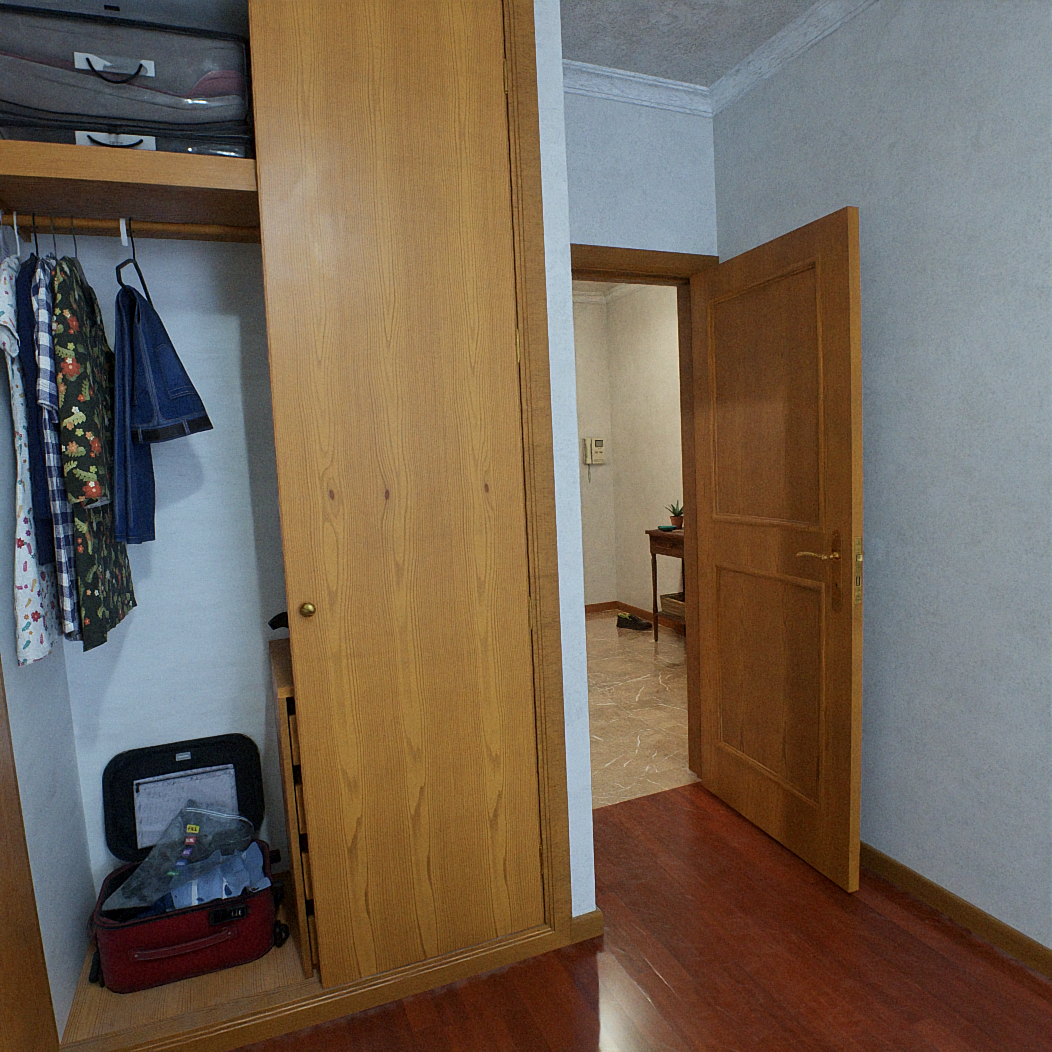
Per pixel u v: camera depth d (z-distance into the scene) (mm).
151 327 1687
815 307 2060
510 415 1782
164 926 1700
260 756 2172
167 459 2019
